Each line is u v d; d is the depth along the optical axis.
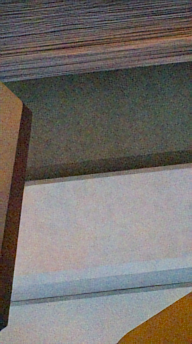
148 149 0.343
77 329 0.315
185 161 0.346
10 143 0.065
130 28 0.289
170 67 0.354
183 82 0.351
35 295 0.316
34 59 0.287
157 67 0.354
